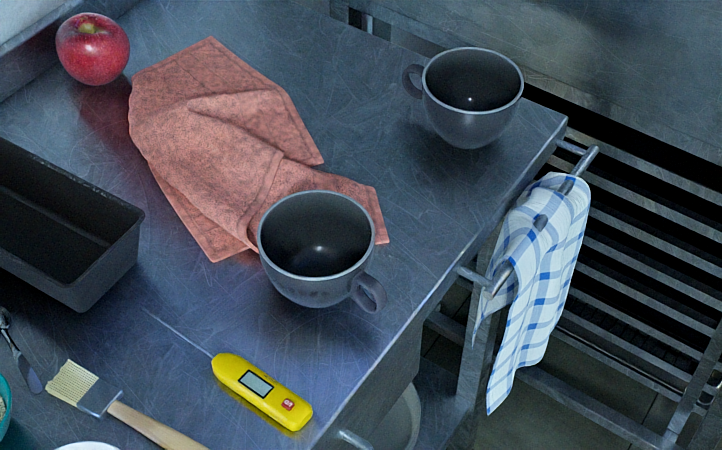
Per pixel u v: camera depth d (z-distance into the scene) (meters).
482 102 1.181
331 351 0.956
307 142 1.153
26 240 1.052
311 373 0.938
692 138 1.272
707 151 1.271
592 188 1.897
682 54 1.181
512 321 1.110
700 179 1.424
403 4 1.414
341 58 1.267
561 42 1.282
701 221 1.463
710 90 1.189
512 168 1.130
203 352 0.955
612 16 1.208
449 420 1.628
